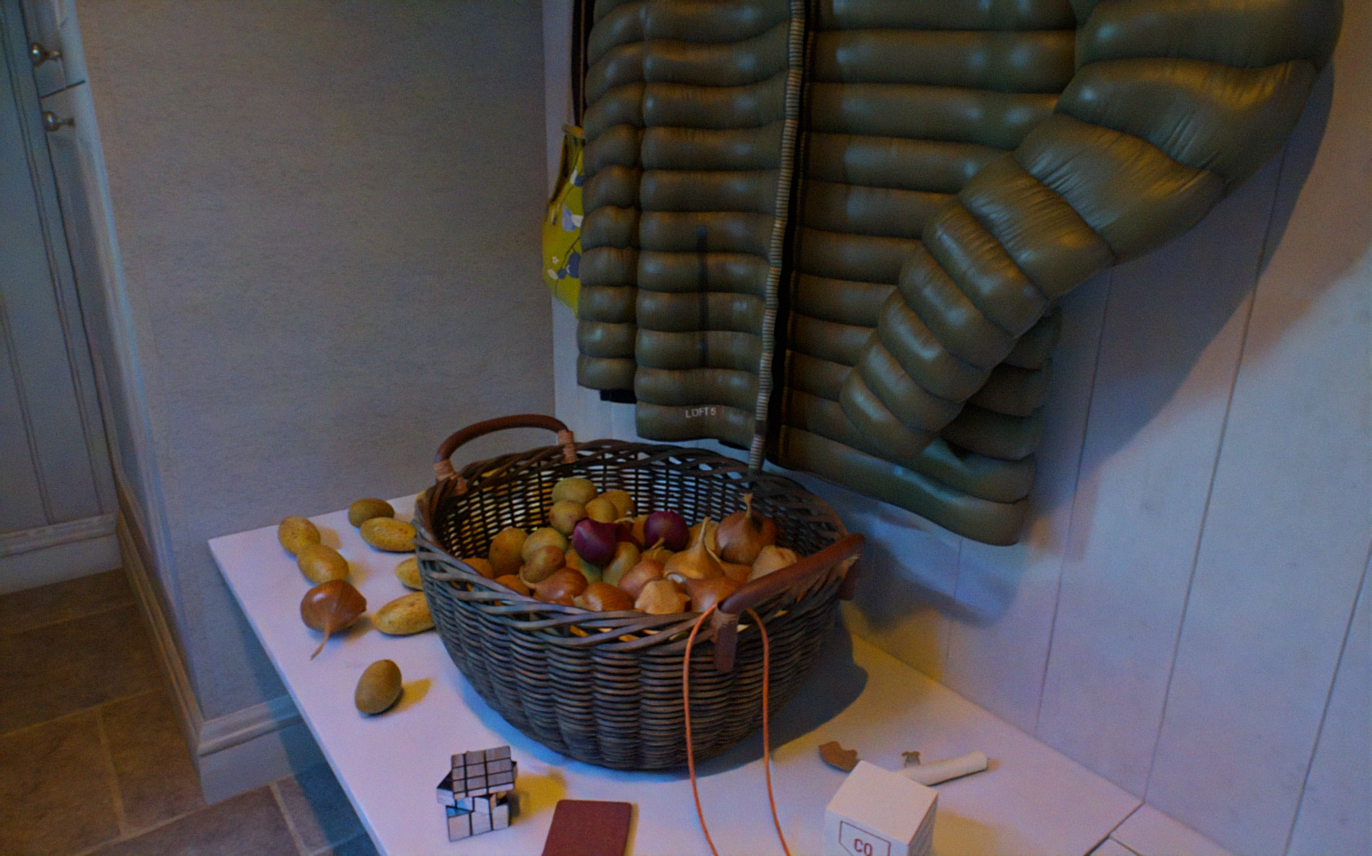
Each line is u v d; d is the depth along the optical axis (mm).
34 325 2125
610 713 842
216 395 1395
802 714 1037
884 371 864
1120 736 920
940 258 794
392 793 895
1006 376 862
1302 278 717
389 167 1469
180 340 1344
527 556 1129
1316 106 689
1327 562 740
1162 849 849
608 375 1185
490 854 822
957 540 1043
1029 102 787
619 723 851
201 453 1403
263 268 1390
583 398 1690
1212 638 827
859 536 894
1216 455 795
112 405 2095
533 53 1572
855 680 1106
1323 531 738
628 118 1123
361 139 1430
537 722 895
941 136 882
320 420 1506
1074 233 706
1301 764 784
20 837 1458
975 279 755
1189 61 665
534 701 874
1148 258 811
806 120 965
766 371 997
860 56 898
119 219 1257
